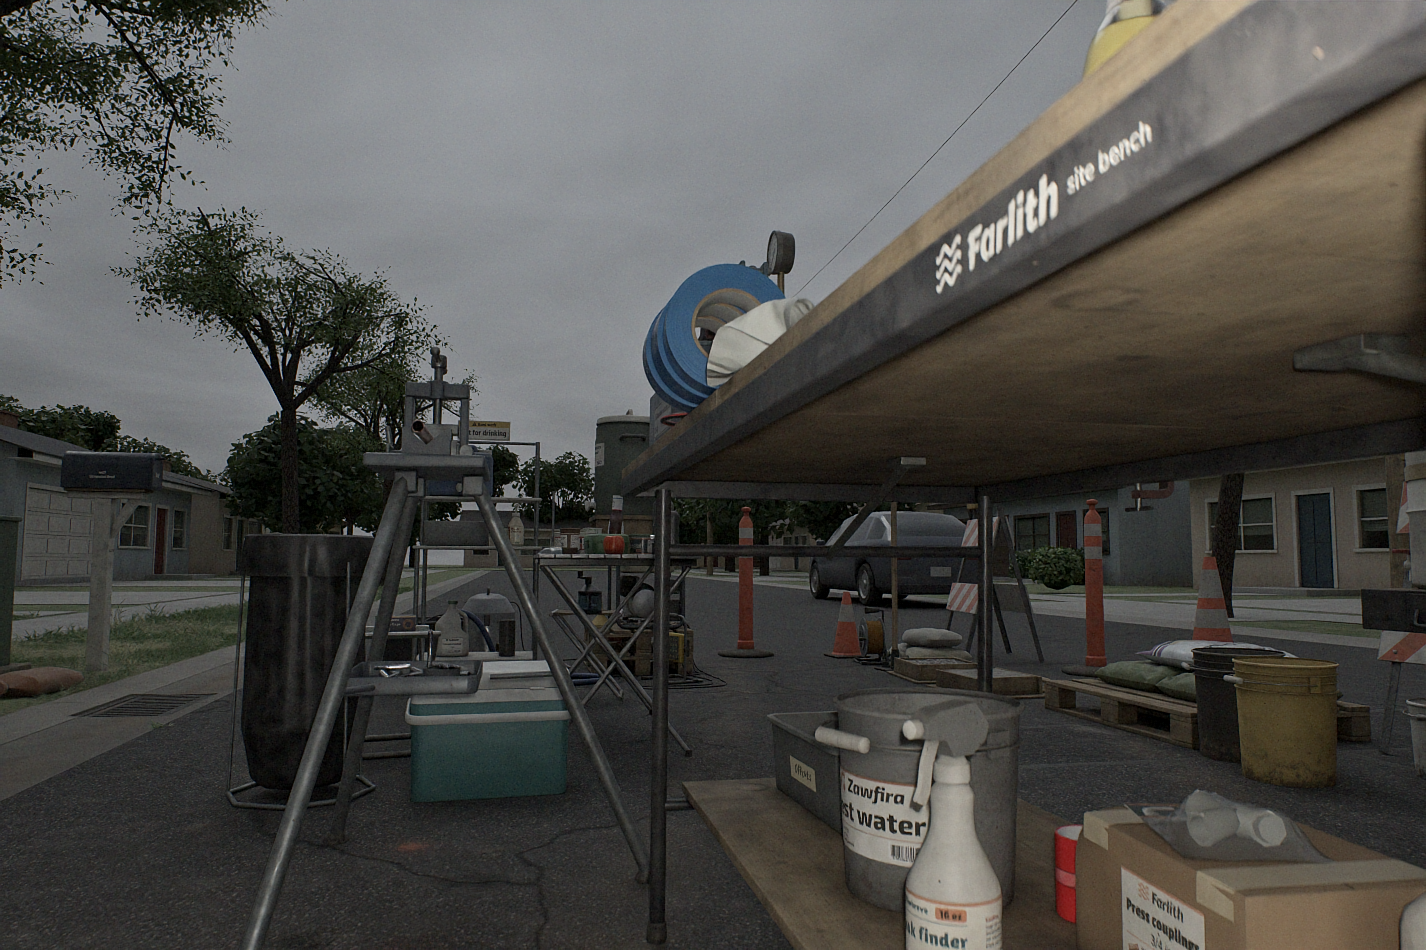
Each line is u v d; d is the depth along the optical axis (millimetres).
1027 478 1793
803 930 1057
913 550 1823
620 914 1821
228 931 1715
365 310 13405
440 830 2376
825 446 1307
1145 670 4073
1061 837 1098
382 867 2085
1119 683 4180
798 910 1118
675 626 5775
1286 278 521
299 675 2617
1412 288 537
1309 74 240
